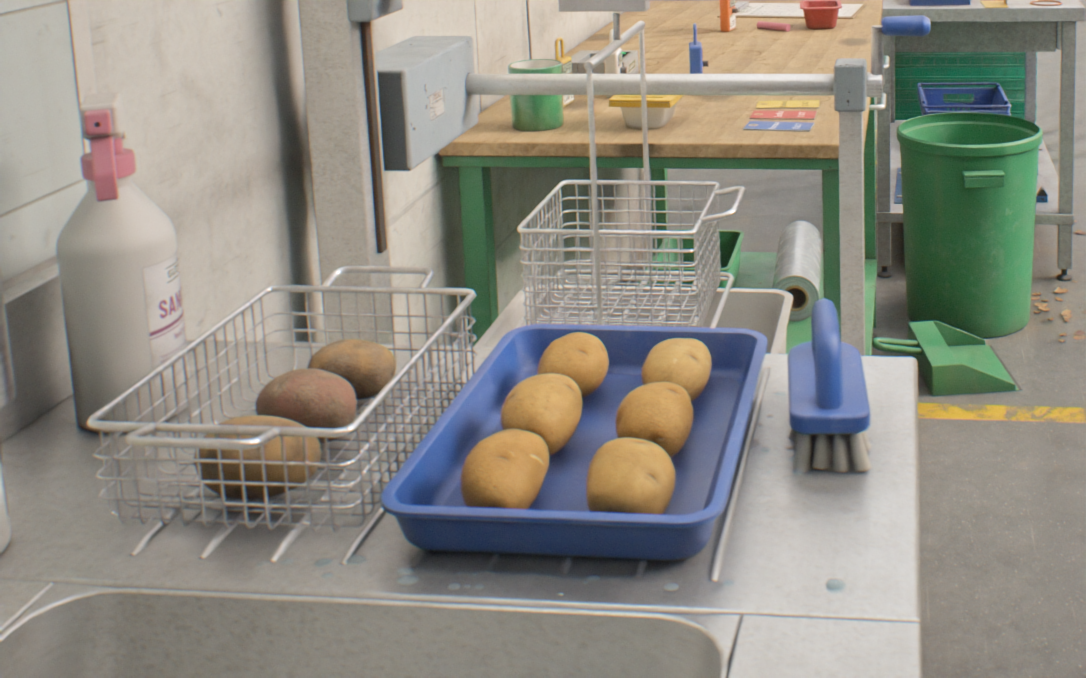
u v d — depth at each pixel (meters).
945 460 2.751
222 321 0.973
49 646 0.752
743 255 3.397
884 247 3.827
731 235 3.279
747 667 0.683
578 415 0.908
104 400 0.957
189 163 1.269
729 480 0.799
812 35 2.771
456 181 2.016
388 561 0.788
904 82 5.038
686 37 2.780
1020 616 2.212
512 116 1.980
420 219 1.867
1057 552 2.400
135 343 0.957
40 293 0.993
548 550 0.776
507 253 2.270
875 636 0.706
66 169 1.072
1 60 0.995
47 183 1.048
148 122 1.200
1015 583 2.307
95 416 0.820
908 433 0.937
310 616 0.754
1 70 0.995
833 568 0.771
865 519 0.824
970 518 2.522
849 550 0.789
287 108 1.469
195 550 0.805
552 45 2.560
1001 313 3.375
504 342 1.017
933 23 3.987
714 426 0.939
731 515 0.826
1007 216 3.325
